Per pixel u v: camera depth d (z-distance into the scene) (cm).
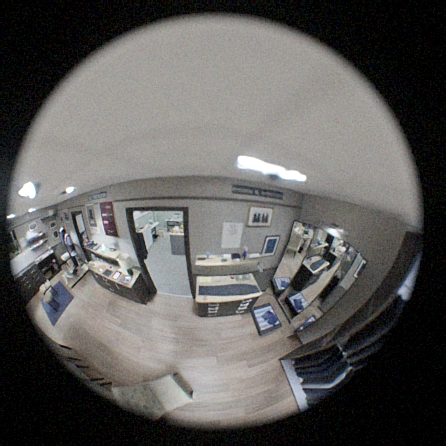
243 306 142.7
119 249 143.3
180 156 46.2
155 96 6.5
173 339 90.6
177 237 344.1
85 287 86.6
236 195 135.2
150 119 12.9
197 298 126.3
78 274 94.5
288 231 163.4
